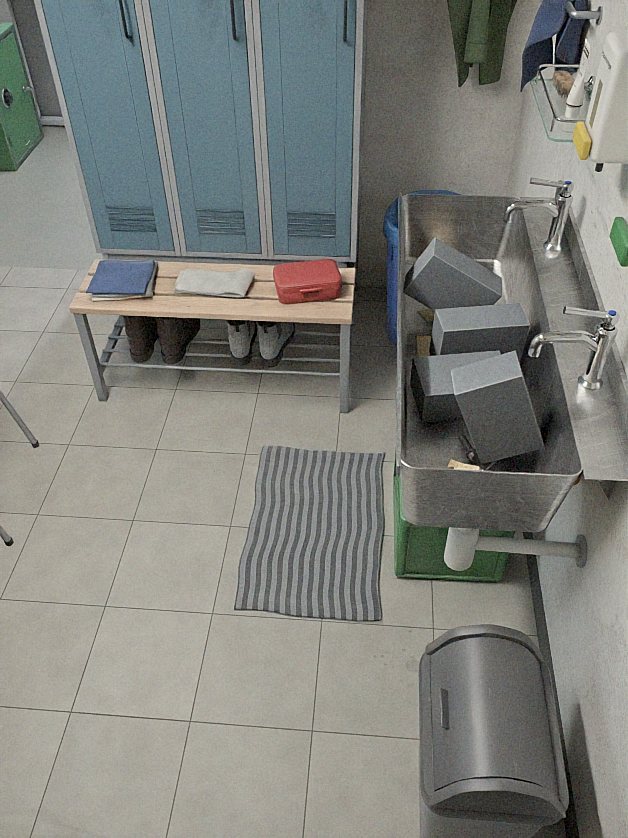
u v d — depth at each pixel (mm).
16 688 1896
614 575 1411
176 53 2100
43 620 2035
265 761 1759
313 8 1990
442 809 1311
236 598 2065
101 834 1651
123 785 1724
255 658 1947
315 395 2673
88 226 3546
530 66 1907
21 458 2470
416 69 2534
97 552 2194
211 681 1903
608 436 1352
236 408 2630
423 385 1615
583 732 1552
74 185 3845
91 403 2658
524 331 1697
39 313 3050
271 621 2024
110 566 2159
